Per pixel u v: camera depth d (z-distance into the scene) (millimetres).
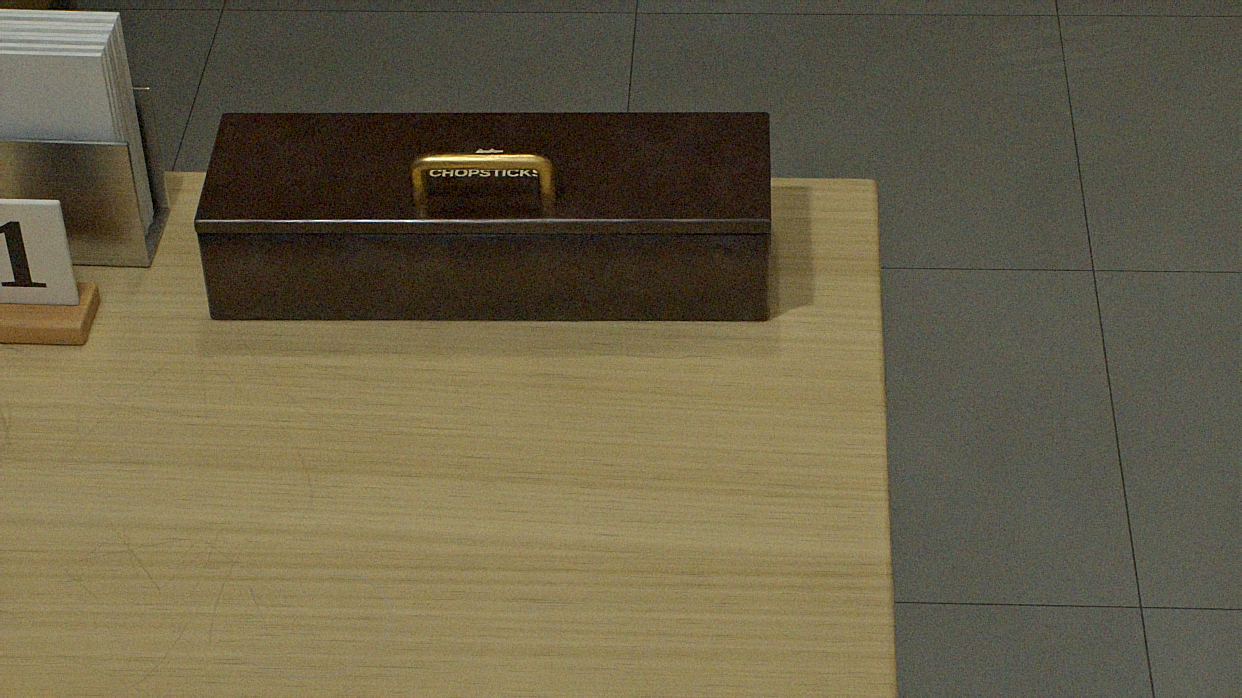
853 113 2669
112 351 1249
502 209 1225
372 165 1255
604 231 1219
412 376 1229
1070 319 2405
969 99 2682
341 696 1074
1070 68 2721
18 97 1246
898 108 2673
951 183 2572
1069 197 2549
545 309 1253
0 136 1262
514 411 1208
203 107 2707
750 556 1131
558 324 1256
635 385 1220
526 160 1212
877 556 1129
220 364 1240
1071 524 2196
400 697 1073
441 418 1206
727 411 1204
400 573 1128
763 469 1173
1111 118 2650
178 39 2808
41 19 1247
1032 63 2730
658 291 1244
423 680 1079
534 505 1159
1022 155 2605
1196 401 2312
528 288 1245
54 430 1206
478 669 1083
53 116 1251
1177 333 2385
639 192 1232
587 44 2780
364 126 1280
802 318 1255
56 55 1228
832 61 2743
